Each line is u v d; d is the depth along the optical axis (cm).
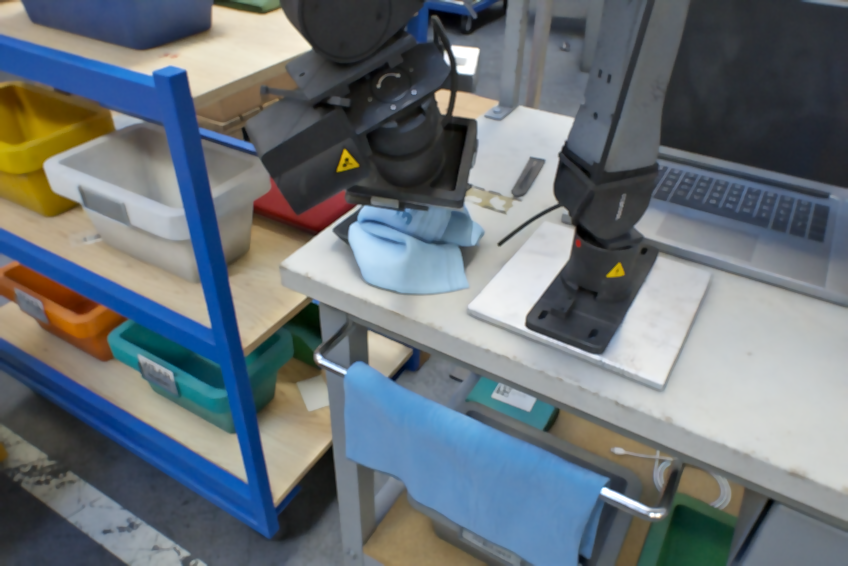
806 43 75.7
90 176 94.0
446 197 50.6
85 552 122.0
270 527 109.4
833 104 76.1
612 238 57.7
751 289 66.3
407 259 64.4
